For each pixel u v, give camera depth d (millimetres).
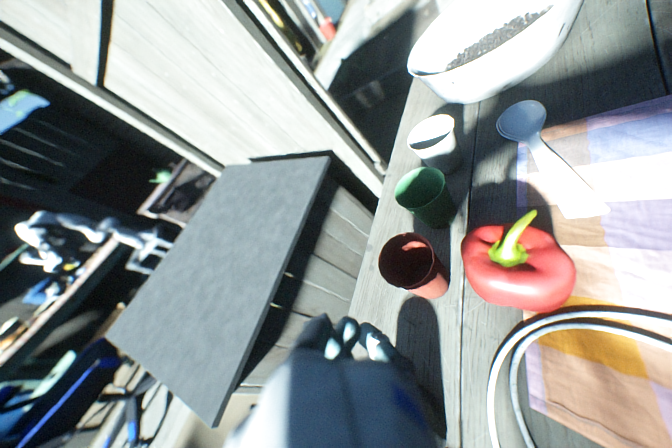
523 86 391
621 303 215
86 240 3048
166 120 1402
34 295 2656
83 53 1091
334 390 99
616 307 215
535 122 332
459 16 490
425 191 354
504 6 464
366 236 1203
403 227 385
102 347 1765
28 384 2393
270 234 898
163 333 866
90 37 995
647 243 226
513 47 340
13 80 2802
